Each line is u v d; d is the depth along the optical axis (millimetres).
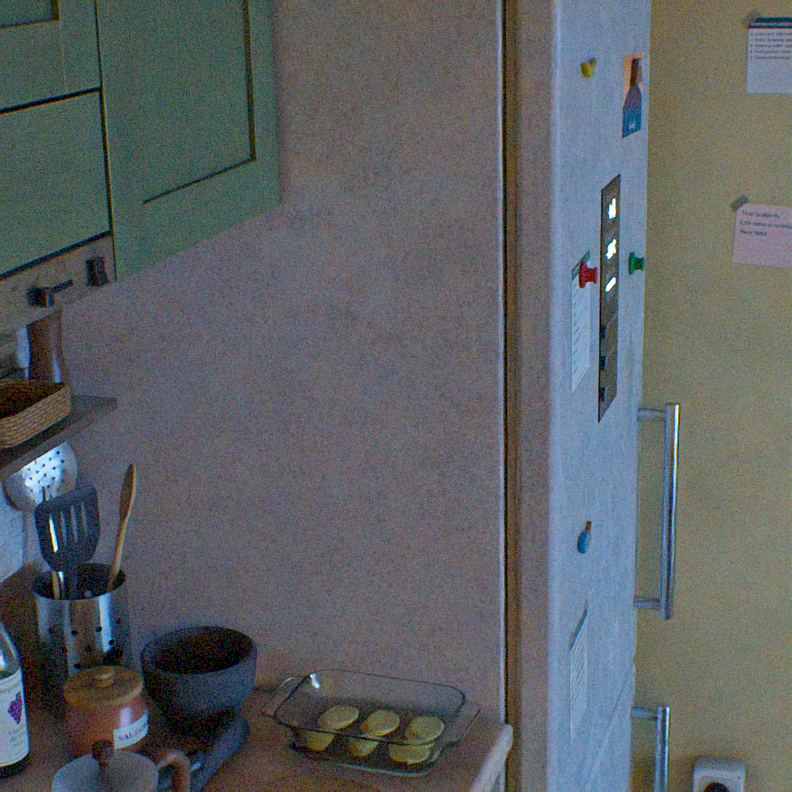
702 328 2411
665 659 2588
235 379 1900
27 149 1285
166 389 1933
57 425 1829
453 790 1761
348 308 1828
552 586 1852
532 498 1826
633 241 2195
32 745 1878
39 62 1289
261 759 1835
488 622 1890
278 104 1783
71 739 1820
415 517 1879
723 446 2454
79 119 1361
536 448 1807
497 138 1717
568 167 1747
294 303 1847
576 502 1927
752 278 2366
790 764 2573
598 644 2150
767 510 2462
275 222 1825
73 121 1352
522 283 1756
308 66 1759
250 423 1911
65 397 1832
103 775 1433
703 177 2345
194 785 1744
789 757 2570
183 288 1886
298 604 1964
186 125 1576
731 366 2414
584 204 1847
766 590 2500
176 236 1554
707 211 2358
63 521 2036
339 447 1883
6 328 1269
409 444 1854
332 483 1900
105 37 1390
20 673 1798
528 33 1674
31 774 1814
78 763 1461
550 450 1803
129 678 1842
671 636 2573
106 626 1909
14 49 1252
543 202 1721
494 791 1954
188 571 1999
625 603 2352
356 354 1842
